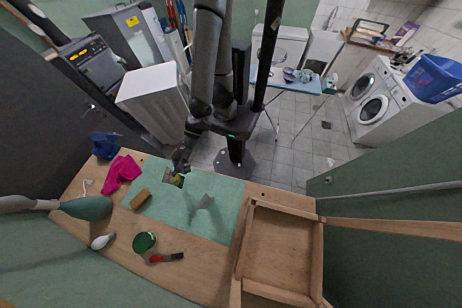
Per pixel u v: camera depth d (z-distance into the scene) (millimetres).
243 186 642
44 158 583
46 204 359
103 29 1166
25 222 457
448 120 386
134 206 569
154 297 391
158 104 1156
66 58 846
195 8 234
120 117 1619
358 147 1732
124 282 404
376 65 1505
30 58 449
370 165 710
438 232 180
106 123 881
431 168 416
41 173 581
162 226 556
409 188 450
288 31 1820
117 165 682
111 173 646
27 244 365
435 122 425
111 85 1238
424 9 1329
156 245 519
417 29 1371
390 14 1469
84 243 515
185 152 361
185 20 2262
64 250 418
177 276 466
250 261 475
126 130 1059
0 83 405
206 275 469
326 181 1064
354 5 1527
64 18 1032
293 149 1726
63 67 922
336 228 855
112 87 1263
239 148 1088
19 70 433
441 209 363
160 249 512
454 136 365
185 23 2307
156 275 466
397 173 546
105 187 632
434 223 188
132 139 1141
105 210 552
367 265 567
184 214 580
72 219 559
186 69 2762
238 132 545
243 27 2204
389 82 1285
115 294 342
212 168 1605
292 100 2228
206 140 1818
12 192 489
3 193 466
